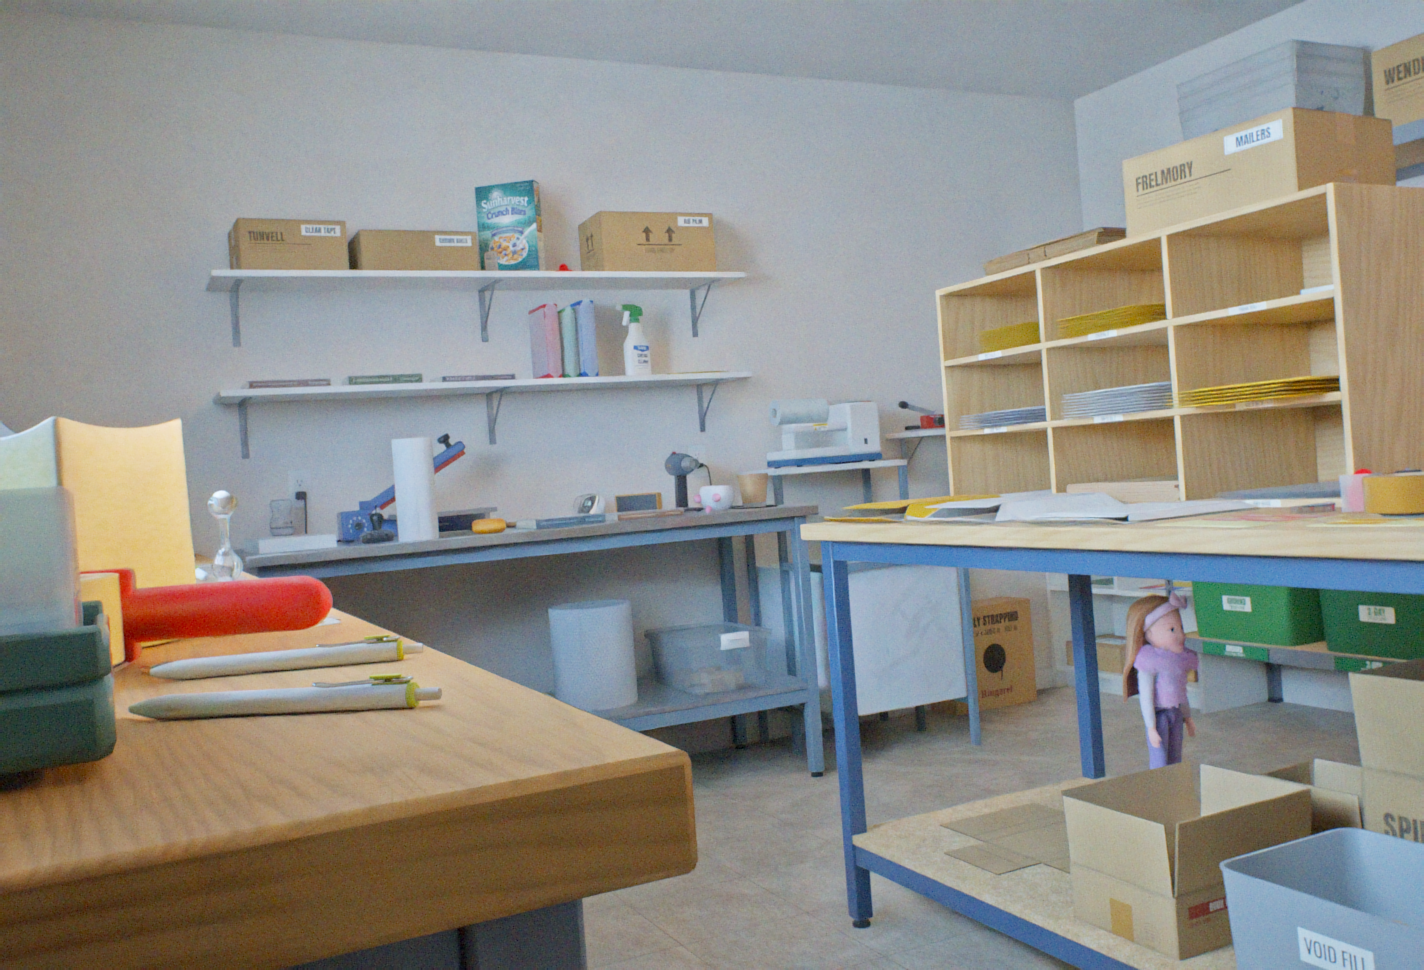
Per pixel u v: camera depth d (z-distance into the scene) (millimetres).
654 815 389
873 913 2705
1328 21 4167
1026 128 5135
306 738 464
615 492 4287
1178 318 2197
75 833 349
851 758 2619
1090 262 2479
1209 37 4550
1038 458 2925
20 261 3512
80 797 394
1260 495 2212
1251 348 2297
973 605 4761
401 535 3393
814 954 2503
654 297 4372
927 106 4916
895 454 4802
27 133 3529
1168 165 2238
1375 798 1923
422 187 4022
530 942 401
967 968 2380
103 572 729
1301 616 3919
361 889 349
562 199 4232
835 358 4695
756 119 4574
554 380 3928
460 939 398
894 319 4818
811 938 2589
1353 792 2231
